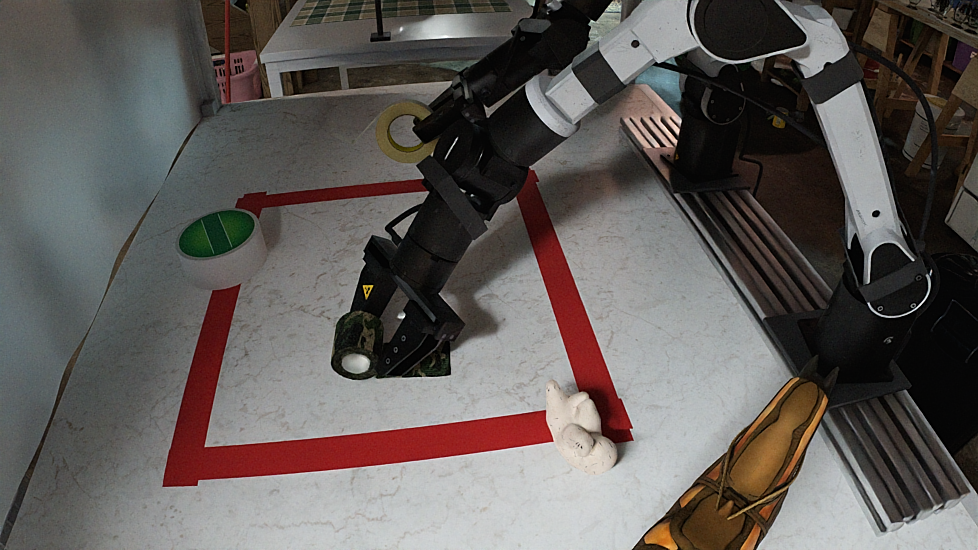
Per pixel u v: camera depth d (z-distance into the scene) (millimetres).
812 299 628
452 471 497
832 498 461
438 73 3581
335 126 1025
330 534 447
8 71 470
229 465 492
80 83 621
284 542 438
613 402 555
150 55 842
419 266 525
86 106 641
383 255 574
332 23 1788
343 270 708
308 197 838
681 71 502
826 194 2523
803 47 344
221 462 494
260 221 792
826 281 2031
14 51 478
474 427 533
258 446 510
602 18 4688
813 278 653
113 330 621
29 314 511
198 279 669
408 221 789
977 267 1268
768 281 657
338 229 775
